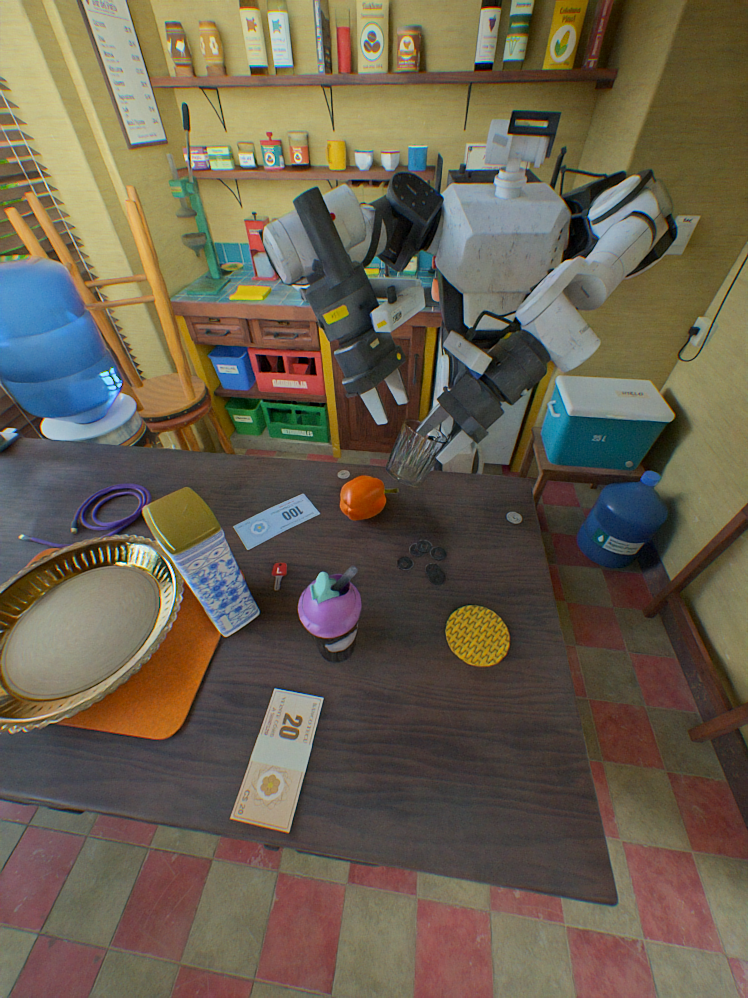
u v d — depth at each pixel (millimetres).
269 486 788
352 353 537
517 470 2294
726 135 1208
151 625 574
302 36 1592
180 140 1822
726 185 1288
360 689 515
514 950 1010
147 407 1502
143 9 1540
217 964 998
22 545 688
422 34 1547
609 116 1464
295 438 2397
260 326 1860
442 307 987
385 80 1506
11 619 578
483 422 604
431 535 696
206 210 2074
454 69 1602
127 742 474
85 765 458
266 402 2245
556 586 1764
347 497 678
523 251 814
